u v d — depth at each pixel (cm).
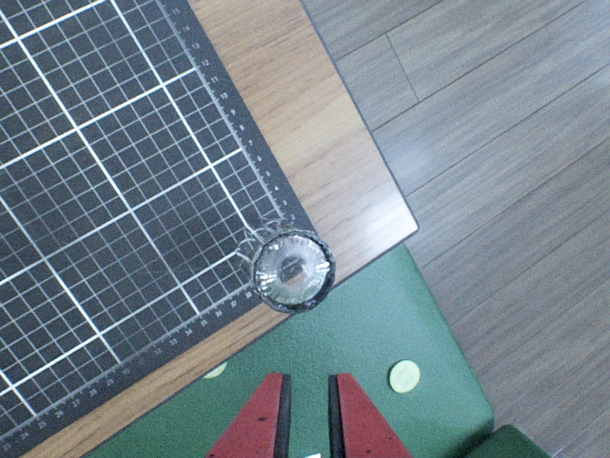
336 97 27.3
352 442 8.3
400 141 108.6
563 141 121.4
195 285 25.9
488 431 68.6
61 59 23.0
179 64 24.5
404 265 62.0
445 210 113.7
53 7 22.7
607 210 127.8
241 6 25.3
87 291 24.3
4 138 22.6
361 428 8.7
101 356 24.9
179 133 24.8
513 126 116.8
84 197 23.9
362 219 28.5
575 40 119.3
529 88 116.9
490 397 123.0
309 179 27.3
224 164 25.6
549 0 116.0
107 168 24.0
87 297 24.4
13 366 23.7
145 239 24.9
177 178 25.0
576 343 129.3
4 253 23.1
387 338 61.4
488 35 112.3
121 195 24.3
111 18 23.4
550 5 116.2
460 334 118.5
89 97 23.5
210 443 56.0
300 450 59.3
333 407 9.5
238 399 56.4
